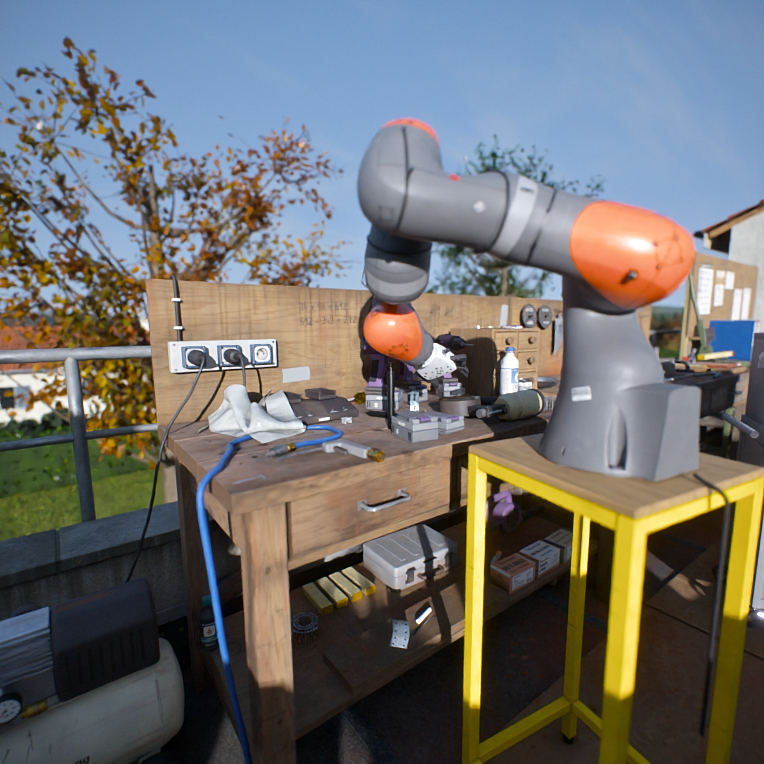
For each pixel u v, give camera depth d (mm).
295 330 1506
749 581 797
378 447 1049
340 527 929
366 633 1280
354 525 951
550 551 1651
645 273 676
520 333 1808
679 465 725
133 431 1519
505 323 2186
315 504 885
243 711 1055
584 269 709
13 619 968
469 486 929
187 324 1295
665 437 696
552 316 2426
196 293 1301
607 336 783
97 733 968
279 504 833
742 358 3335
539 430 1311
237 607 1559
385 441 1102
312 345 1552
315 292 1536
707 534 2381
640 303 736
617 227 674
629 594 619
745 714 1278
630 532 610
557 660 1498
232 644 1276
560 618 1711
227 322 1365
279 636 866
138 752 1024
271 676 865
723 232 6020
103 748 971
